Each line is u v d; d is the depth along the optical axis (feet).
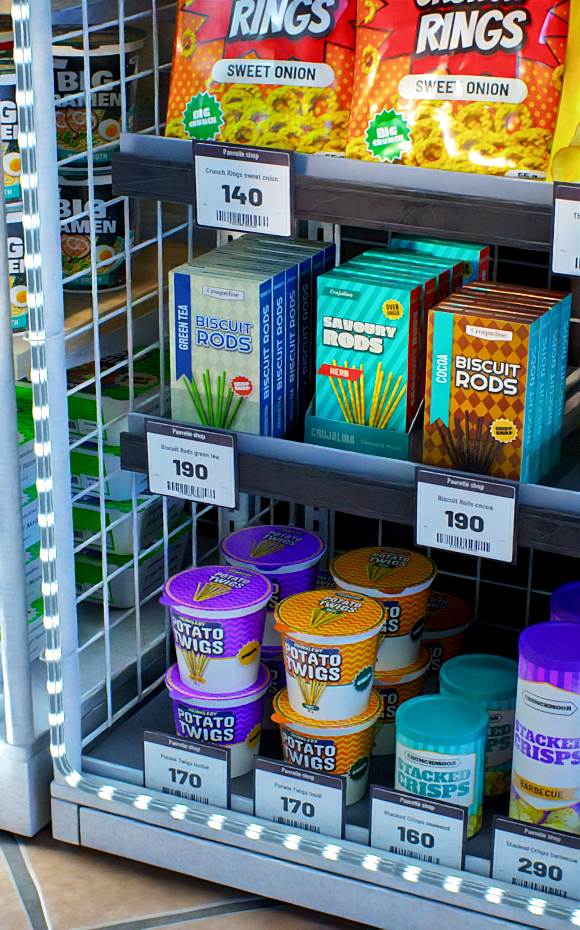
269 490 5.164
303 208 4.804
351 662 5.247
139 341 5.920
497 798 5.509
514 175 4.721
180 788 5.486
